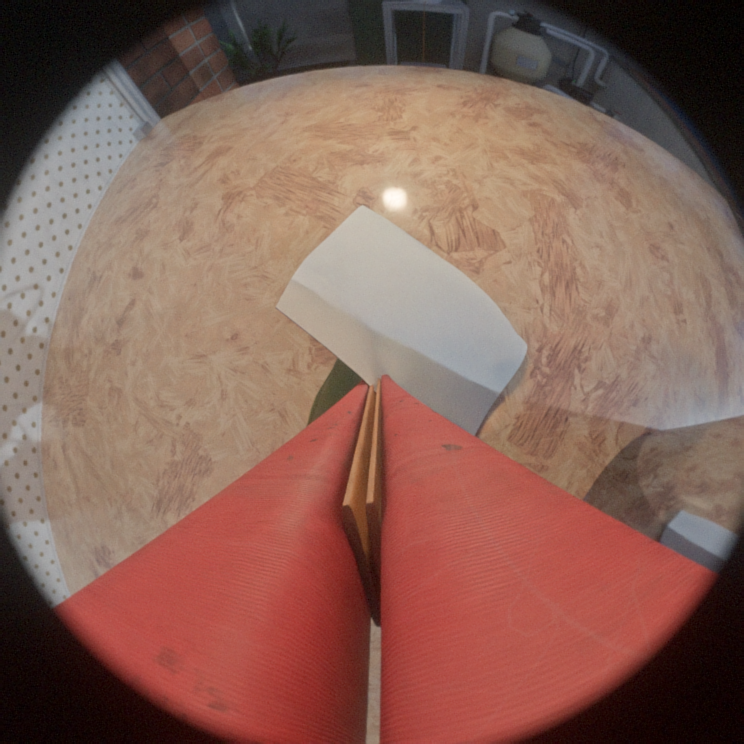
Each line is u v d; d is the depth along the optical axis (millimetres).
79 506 197
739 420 65
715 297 178
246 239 225
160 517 190
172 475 195
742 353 160
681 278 187
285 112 260
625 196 208
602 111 1075
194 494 192
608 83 953
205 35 338
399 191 221
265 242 222
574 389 183
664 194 207
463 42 795
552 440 179
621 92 871
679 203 203
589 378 183
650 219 202
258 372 203
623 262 196
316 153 238
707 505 55
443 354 157
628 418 174
